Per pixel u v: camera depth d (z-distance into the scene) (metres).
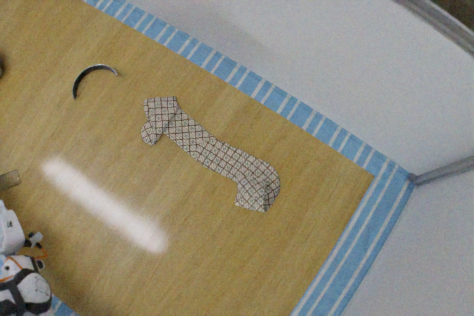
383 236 1.036
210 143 1.067
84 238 1.032
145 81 1.107
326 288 1.013
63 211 1.044
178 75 1.110
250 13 0.821
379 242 1.033
